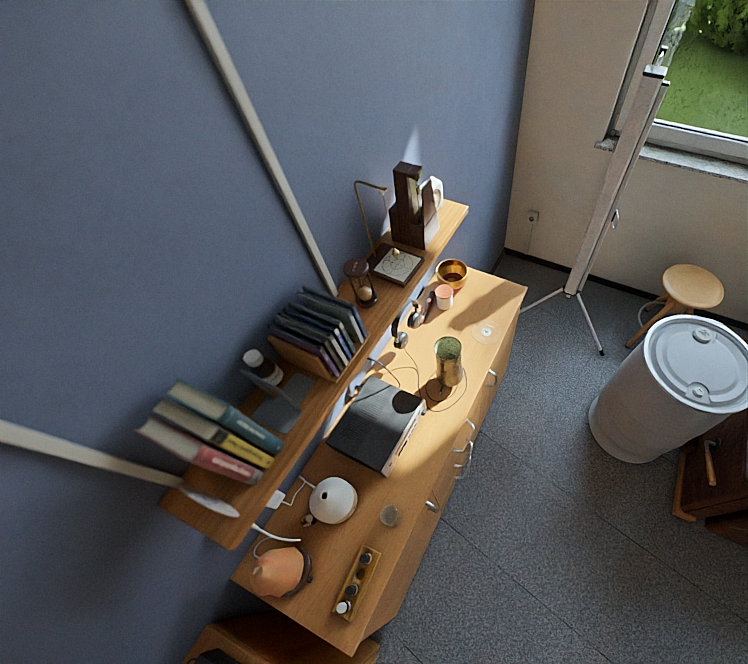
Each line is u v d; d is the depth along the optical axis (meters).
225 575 0.988
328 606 0.972
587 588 1.662
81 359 0.501
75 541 0.583
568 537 1.772
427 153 1.175
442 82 1.104
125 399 0.575
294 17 0.605
